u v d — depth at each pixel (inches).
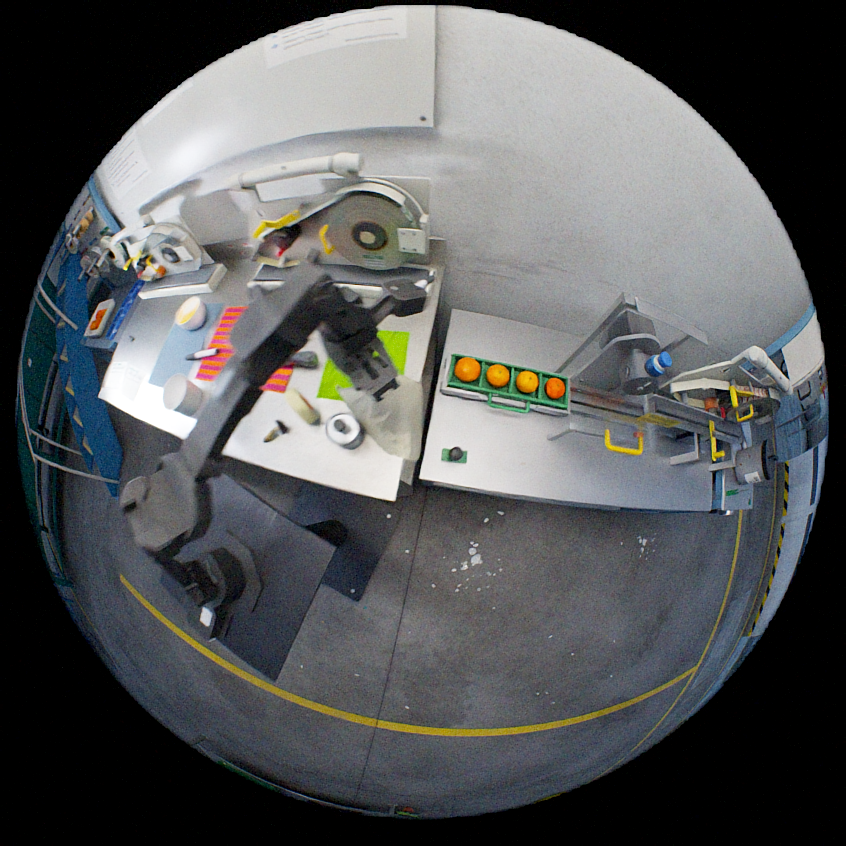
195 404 20.82
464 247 24.39
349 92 9.89
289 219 17.50
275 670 15.51
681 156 7.15
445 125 12.81
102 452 44.33
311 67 6.93
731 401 14.61
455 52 6.39
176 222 17.51
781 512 37.65
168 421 21.06
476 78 8.48
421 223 17.32
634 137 8.42
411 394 20.70
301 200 16.94
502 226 20.96
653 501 23.69
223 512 20.08
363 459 20.16
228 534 19.17
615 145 10.00
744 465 20.46
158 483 8.65
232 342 8.51
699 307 19.87
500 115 11.14
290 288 8.11
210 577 15.40
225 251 26.08
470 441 26.13
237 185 13.67
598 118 8.50
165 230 17.22
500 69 7.27
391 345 23.08
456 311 30.80
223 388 8.37
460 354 26.57
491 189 17.60
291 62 5.82
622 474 24.80
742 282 13.01
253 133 12.12
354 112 11.69
